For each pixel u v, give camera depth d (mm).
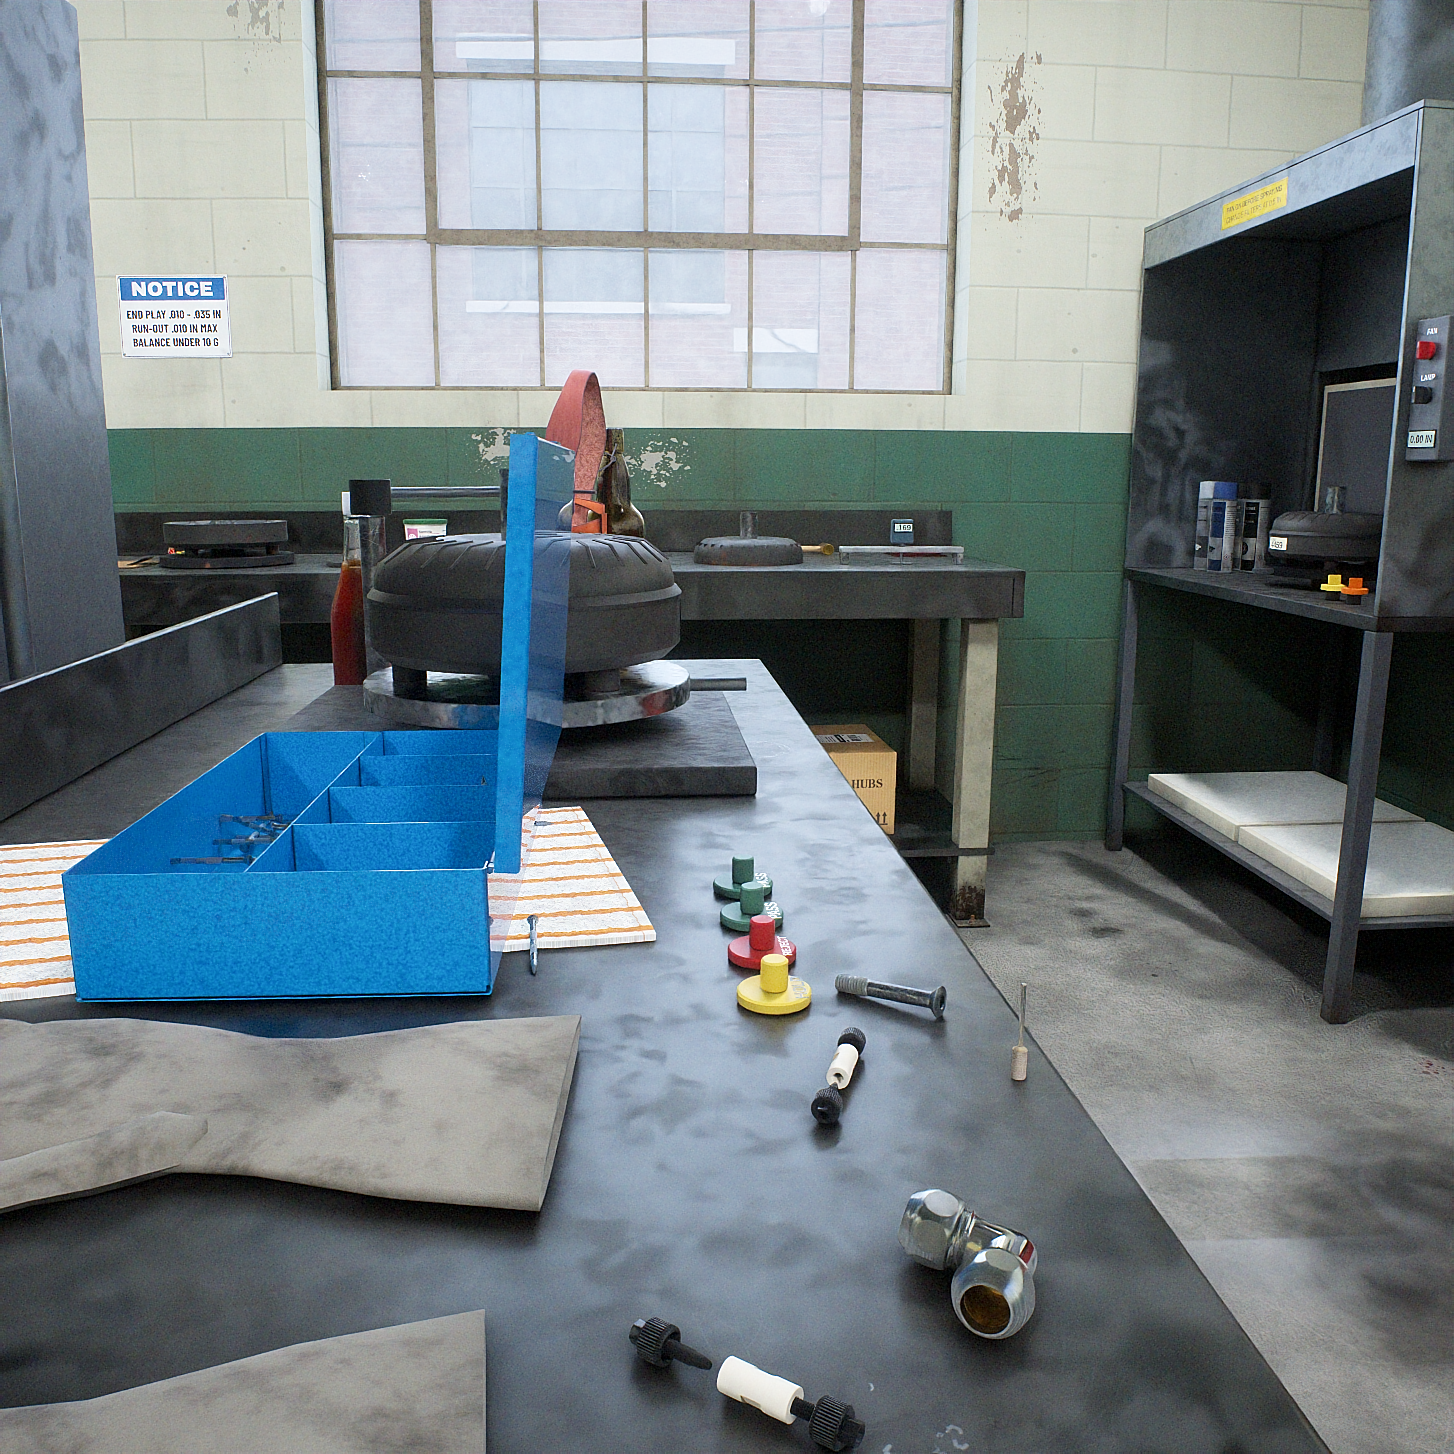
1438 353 2137
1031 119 3315
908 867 814
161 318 3222
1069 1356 357
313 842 661
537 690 633
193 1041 518
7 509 955
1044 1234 417
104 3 3051
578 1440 325
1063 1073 2289
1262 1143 2038
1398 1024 2482
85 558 1229
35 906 715
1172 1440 324
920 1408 337
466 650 1009
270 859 620
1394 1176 1929
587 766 985
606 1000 605
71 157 1189
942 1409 336
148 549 3331
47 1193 418
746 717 1313
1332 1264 1711
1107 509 3560
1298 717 3749
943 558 3253
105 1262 396
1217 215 2902
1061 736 3693
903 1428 329
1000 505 3530
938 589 2854
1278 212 2625
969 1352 359
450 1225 421
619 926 692
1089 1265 399
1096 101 3319
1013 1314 354
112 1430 308
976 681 2943
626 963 651
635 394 3377
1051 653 3636
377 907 585
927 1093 514
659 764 993
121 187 3148
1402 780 3382
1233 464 3469
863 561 3120
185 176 3157
